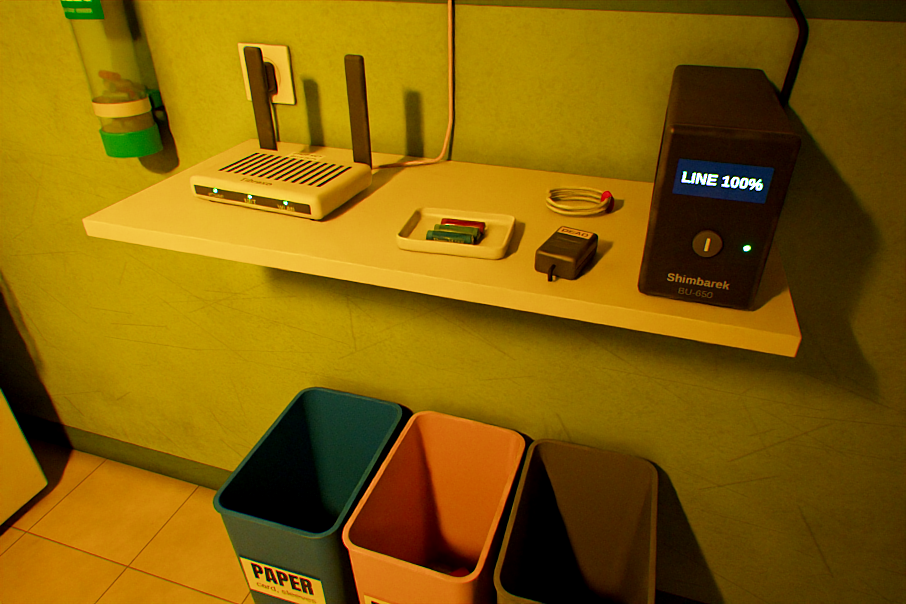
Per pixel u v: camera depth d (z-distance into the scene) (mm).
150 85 1003
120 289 1286
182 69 969
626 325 565
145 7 934
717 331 540
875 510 983
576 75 790
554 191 802
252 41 907
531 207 756
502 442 1115
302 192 699
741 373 933
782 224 804
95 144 1105
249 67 788
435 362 1115
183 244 689
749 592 1162
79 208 1202
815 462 972
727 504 1071
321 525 1349
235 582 1346
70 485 1577
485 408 1134
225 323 1238
